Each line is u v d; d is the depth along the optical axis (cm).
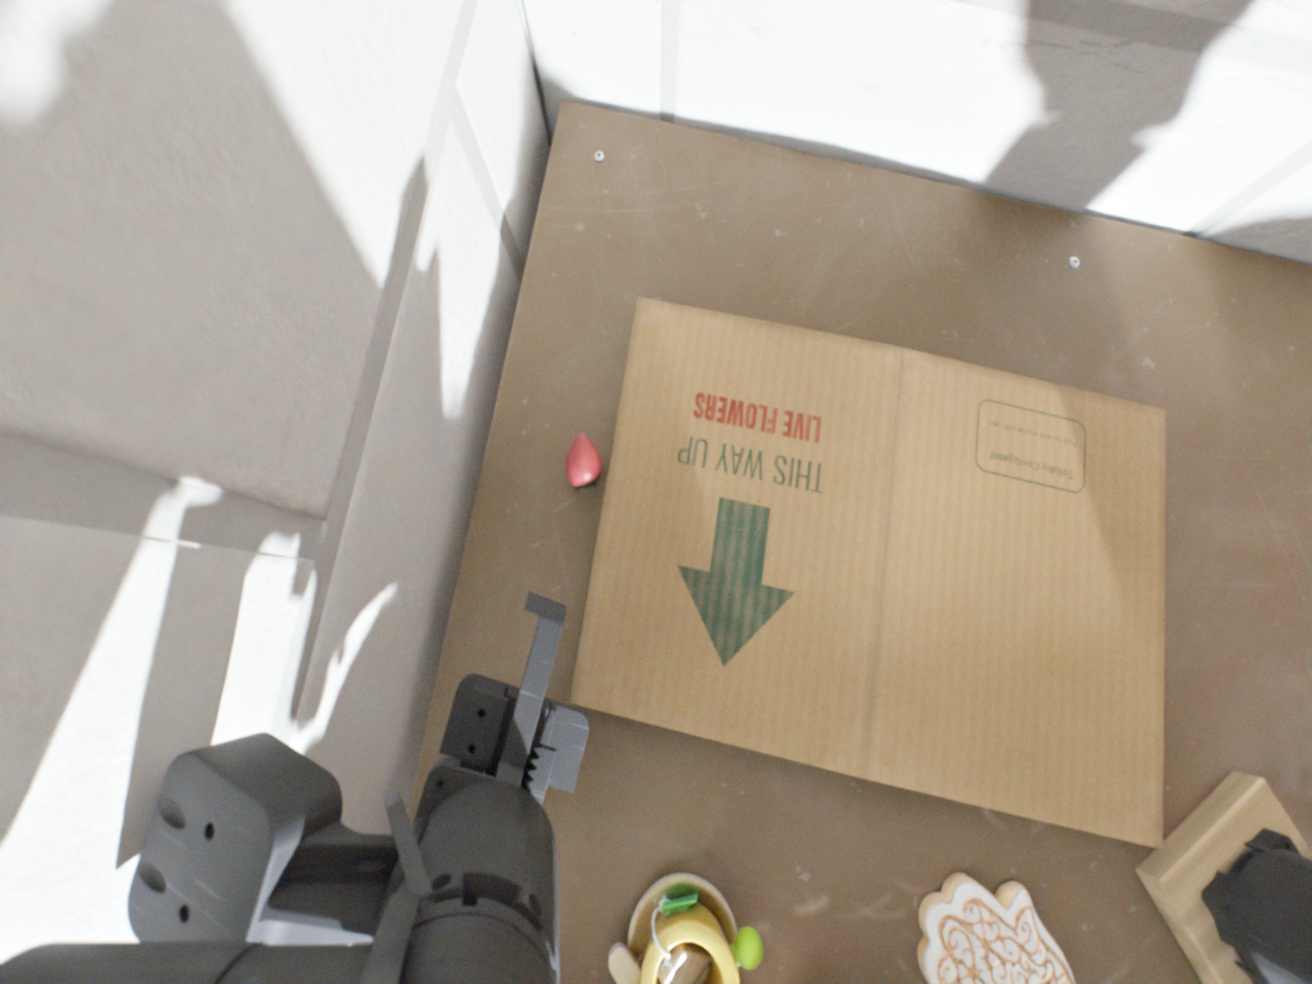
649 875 29.3
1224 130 28.7
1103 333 33.8
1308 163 29.2
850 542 30.1
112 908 14.9
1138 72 27.2
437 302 27.7
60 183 11.1
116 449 13.1
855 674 28.9
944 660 29.1
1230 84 26.7
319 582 21.9
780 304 34.4
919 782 28.1
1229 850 27.6
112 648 13.8
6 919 12.3
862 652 29.1
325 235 18.9
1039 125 30.9
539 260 35.1
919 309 34.2
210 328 15.1
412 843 15.0
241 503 17.3
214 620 16.9
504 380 33.9
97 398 12.5
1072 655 29.2
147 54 12.3
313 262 18.6
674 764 30.2
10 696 11.7
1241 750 29.9
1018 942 27.7
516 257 38.2
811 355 31.9
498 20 29.5
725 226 35.3
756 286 34.6
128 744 14.6
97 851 14.2
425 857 15.2
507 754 19.4
